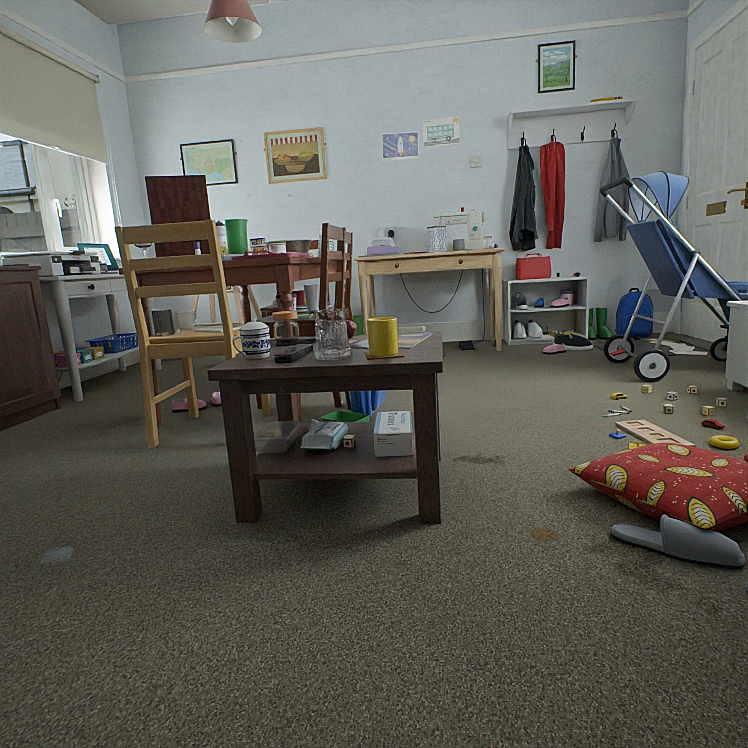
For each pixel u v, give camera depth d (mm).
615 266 4143
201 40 4182
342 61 4084
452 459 1815
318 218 4354
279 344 1682
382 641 963
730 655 879
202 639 998
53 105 3479
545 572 1140
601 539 1256
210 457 1986
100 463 1996
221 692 869
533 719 782
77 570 1265
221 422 2443
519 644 934
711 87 3473
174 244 2446
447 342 4372
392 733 774
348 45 4055
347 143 4204
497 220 4183
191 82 4257
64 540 1416
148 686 892
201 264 1994
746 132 3106
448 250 3886
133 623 1057
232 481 1427
